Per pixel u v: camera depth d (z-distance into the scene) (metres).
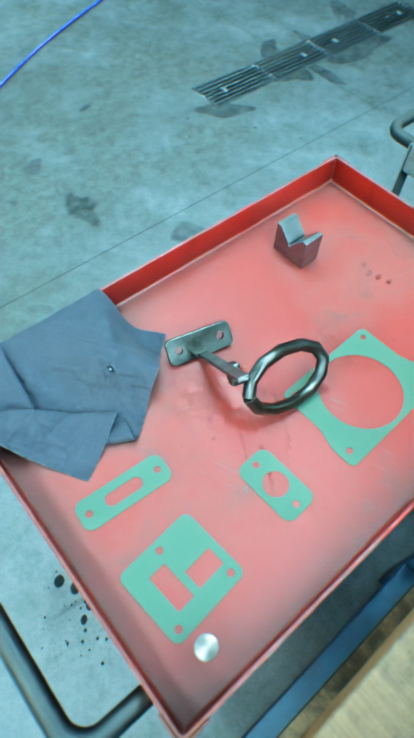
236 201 2.060
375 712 0.413
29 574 1.282
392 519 0.583
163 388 0.666
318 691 1.000
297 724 0.970
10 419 0.601
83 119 2.322
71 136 2.251
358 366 0.695
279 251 0.805
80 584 0.503
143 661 0.501
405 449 0.632
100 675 1.172
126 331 0.693
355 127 2.363
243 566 0.551
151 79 2.522
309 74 2.599
